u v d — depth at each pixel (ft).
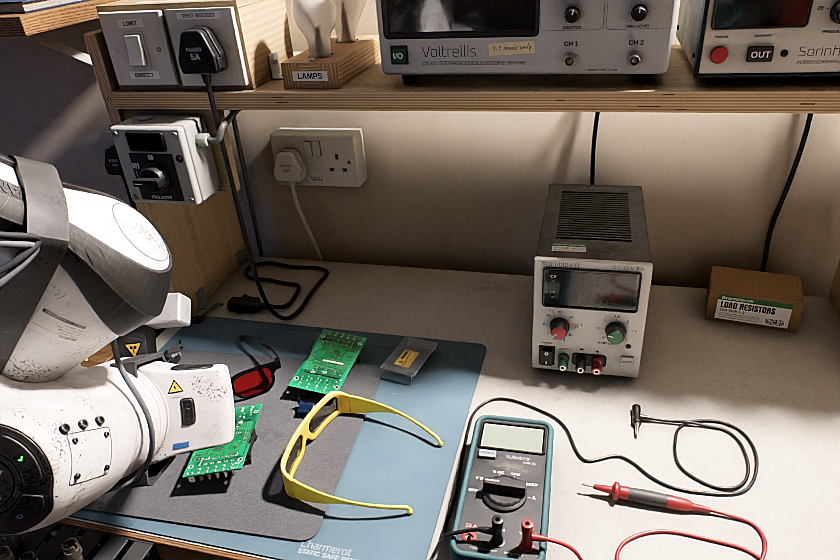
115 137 2.565
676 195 3.126
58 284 1.251
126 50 2.542
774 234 3.098
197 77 2.520
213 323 3.233
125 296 1.308
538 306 2.553
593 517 2.080
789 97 2.004
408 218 3.584
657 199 3.161
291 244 3.889
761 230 3.105
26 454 1.173
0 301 1.187
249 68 2.468
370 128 3.368
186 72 2.433
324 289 3.462
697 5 2.128
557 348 2.633
